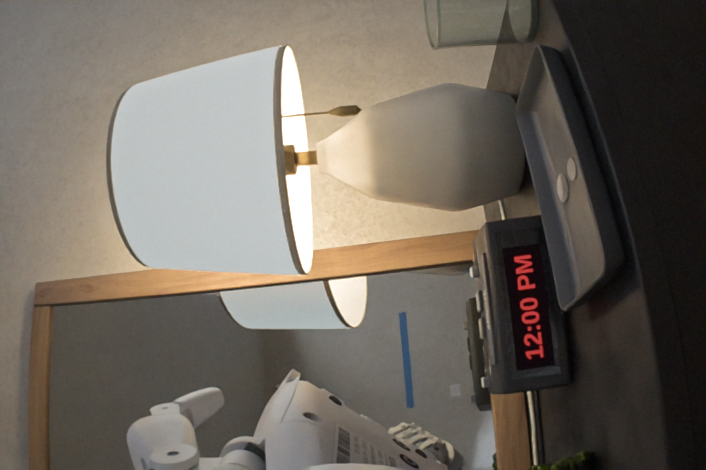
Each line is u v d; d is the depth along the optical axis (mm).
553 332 434
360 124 542
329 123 845
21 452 659
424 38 907
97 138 865
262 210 473
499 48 576
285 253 506
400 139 522
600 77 365
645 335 298
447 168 517
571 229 414
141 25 967
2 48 993
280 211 472
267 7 958
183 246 508
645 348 298
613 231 325
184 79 503
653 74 378
